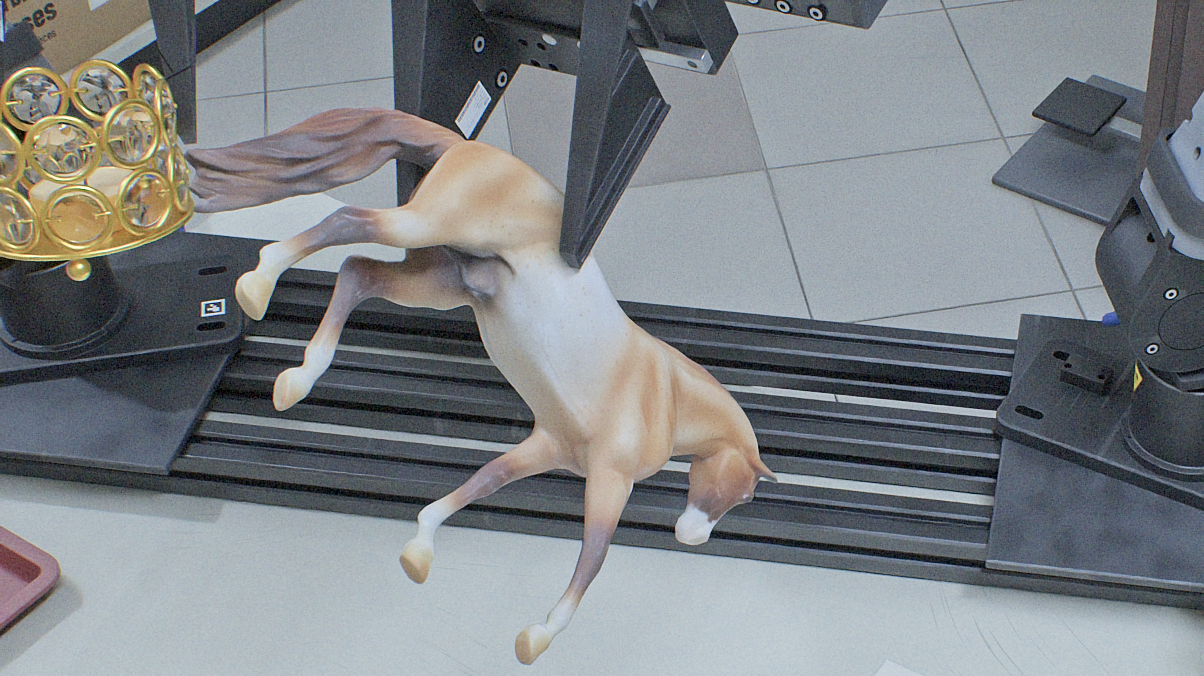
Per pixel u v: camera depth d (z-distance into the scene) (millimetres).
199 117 2616
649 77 728
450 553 1062
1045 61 2685
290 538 1071
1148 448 1032
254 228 1260
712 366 1145
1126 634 1017
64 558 1063
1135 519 1023
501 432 1114
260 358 1131
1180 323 959
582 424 723
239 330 1121
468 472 1069
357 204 2482
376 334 1170
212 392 1105
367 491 1075
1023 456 1056
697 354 1139
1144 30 2734
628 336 736
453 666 1007
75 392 1100
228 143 2575
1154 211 944
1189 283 942
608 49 685
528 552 1061
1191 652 1008
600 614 1030
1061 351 1100
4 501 1093
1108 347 1116
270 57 2713
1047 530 1018
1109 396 1073
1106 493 1036
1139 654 1007
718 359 1146
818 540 1036
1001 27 2744
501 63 762
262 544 1068
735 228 2439
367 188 2505
